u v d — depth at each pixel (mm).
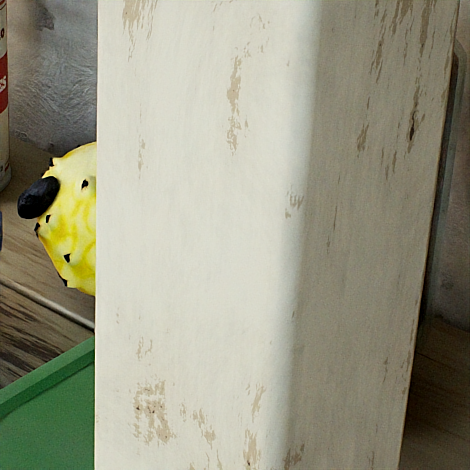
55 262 582
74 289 613
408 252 194
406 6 172
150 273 188
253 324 178
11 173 721
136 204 185
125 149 183
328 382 188
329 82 164
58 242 569
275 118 164
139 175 183
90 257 564
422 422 533
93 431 391
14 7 750
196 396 190
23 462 376
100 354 201
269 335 177
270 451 184
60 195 567
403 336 201
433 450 516
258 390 181
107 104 183
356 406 197
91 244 562
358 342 191
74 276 576
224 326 181
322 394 188
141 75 177
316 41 159
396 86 176
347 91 168
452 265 608
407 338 203
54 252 575
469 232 596
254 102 165
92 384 413
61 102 749
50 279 620
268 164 167
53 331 580
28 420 394
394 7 169
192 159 176
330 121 167
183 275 184
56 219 564
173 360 191
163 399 195
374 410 202
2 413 396
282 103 163
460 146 585
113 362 200
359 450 203
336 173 172
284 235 170
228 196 173
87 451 383
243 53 164
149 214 184
